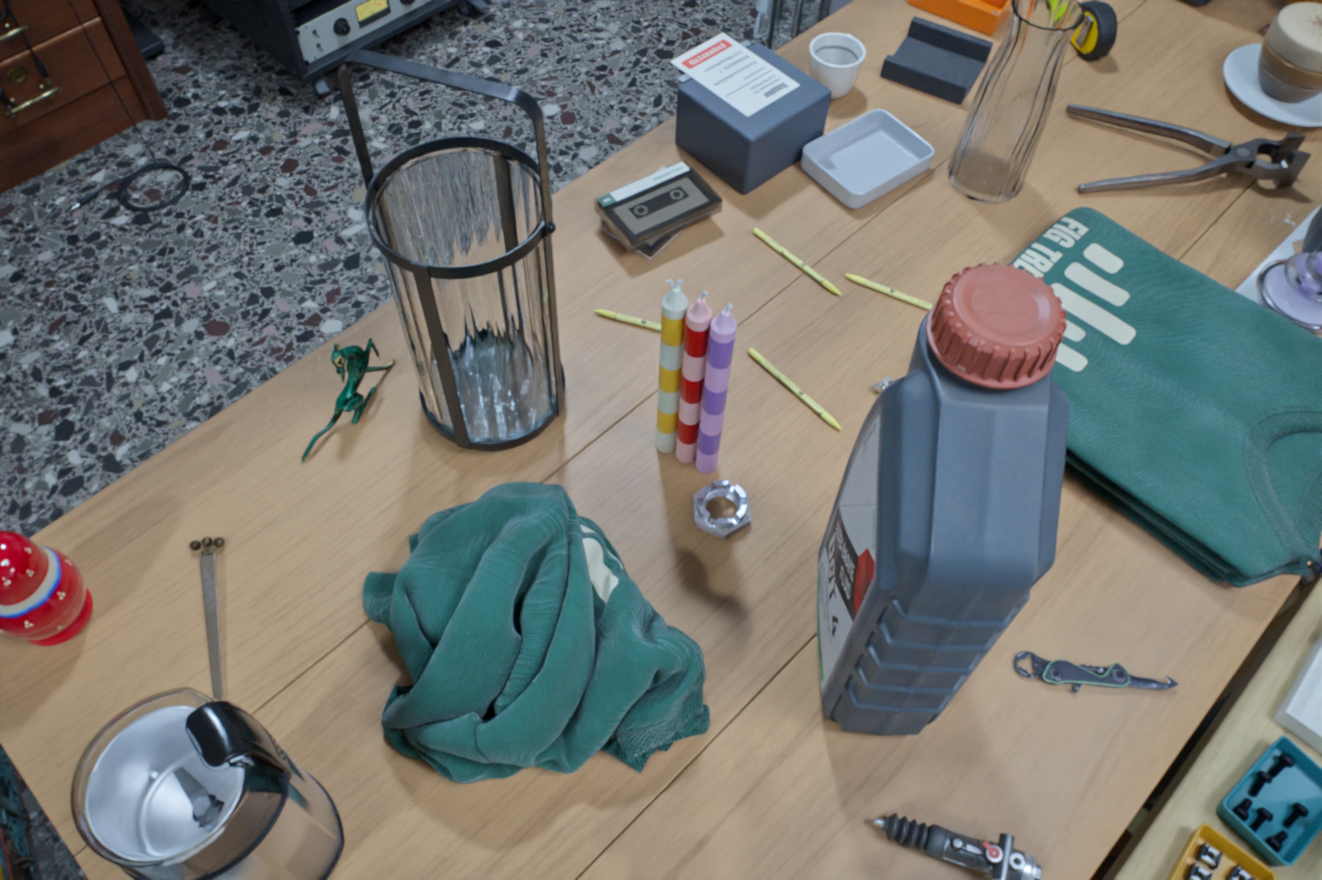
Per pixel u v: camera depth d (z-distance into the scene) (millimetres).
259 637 781
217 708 555
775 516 850
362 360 864
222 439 878
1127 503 839
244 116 2269
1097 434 859
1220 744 793
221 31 2435
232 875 573
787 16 2519
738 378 928
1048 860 705
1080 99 1159
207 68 2358
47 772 720
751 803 722
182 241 2057
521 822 711
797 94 1034
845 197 1041
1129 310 940
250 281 2002
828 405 914
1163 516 819
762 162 1035
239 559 816
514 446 876
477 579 692
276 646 777
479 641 682
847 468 696
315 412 896
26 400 1834
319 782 719
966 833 714
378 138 2238
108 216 2091
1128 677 772
